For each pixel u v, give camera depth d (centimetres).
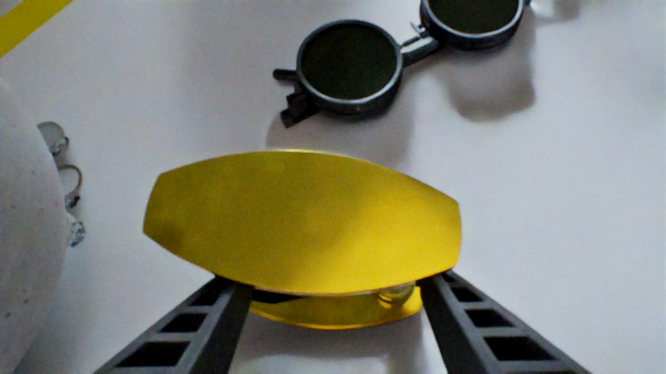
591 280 19.6
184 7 26.5
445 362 11.7
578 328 18.9
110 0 26.9
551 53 24.3
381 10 25.9
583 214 20.8
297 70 21.9
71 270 20.6
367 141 22.6
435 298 12.8
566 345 18.6
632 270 19.7
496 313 11.0
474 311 11.2
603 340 18.6
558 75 23.8
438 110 23.2
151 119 23.6
